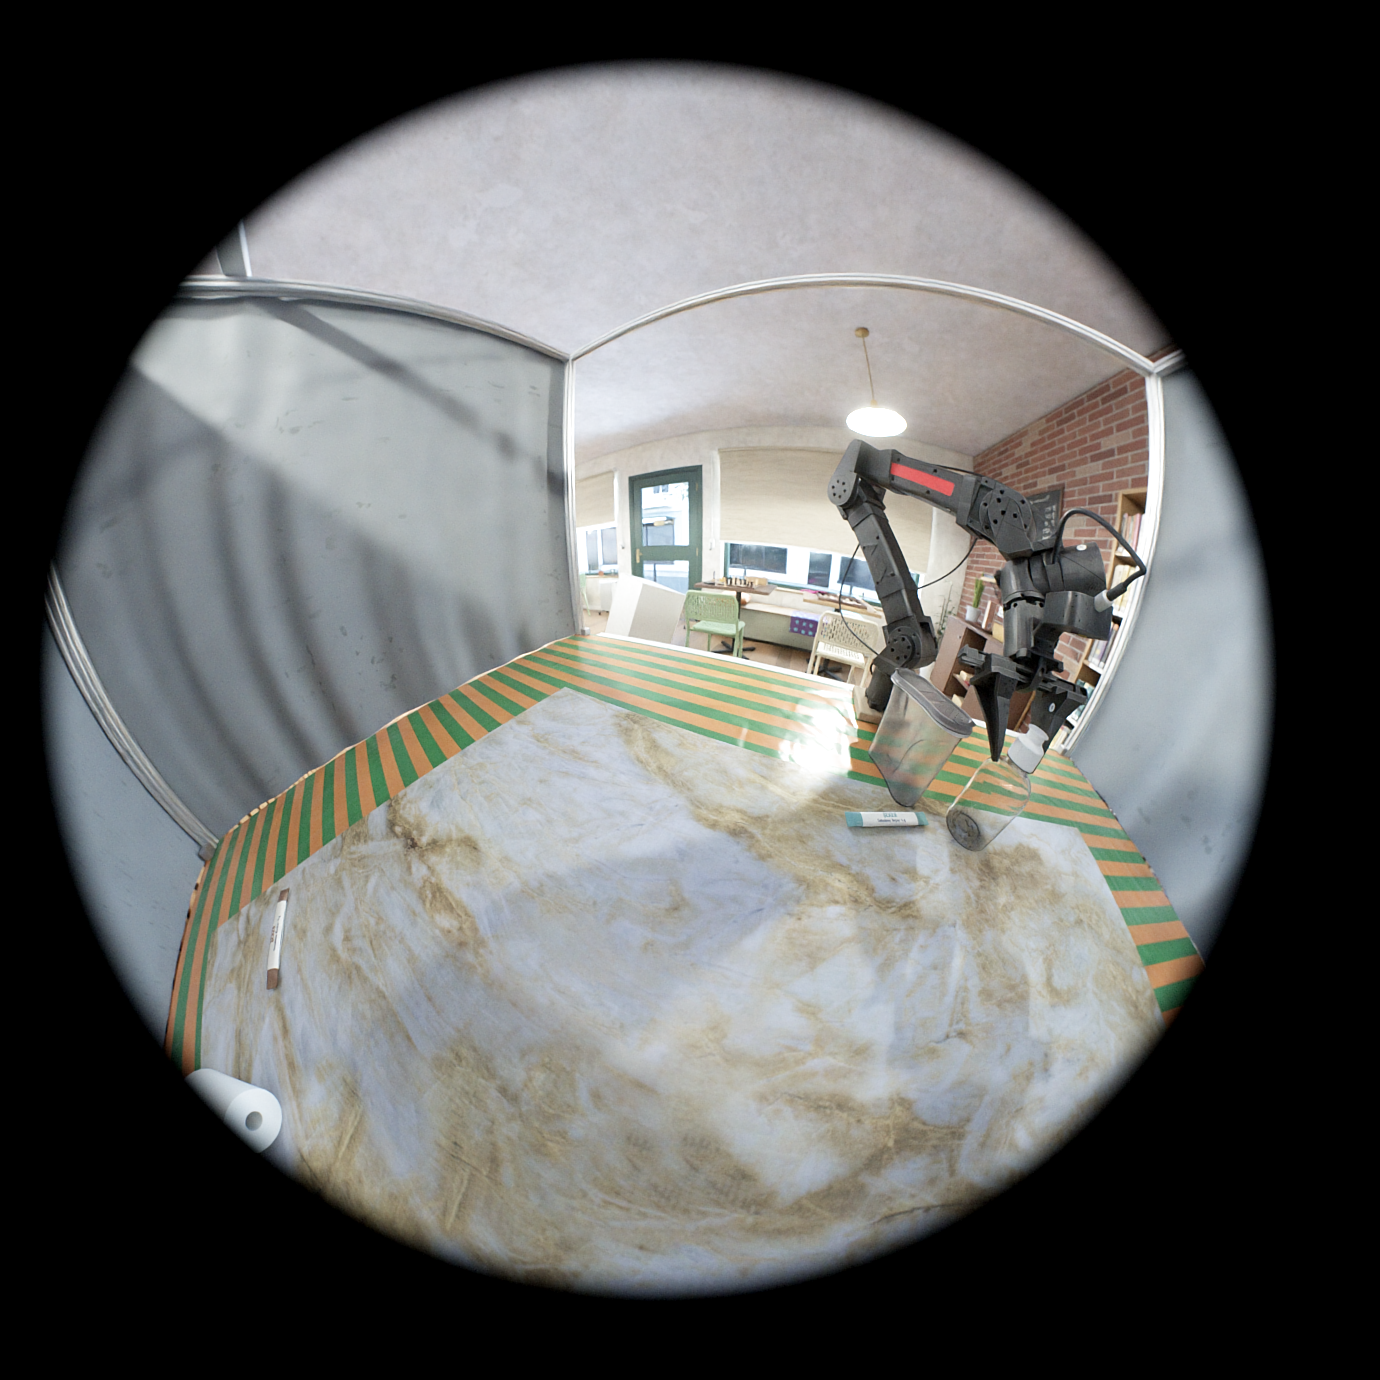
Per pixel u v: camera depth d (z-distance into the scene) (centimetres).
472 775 24.0
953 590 176.1
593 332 76.6
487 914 11.7
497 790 22.7
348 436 10.8
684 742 30.0
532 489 45.0
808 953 9.4
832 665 250.5
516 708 36.6
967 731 11.9
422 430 20.3
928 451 124.1
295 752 15.0
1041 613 6.7
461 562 37.6
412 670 34.0
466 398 22.8
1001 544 9.2
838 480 27.9
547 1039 5.0
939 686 171.7
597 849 18.1
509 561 46.7
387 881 10.8
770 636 296.6
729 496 281.5
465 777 23.6
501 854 16.5
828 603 179.7
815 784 22.8
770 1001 7.1
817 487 221.9
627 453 317.9
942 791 17.6
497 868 15.3
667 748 29.2
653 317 20.7
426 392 16.6
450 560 35.8
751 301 45.3
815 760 25.9
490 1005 6.0
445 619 37.9
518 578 49.5
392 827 15.6
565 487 50.0
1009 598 10.0
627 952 10.9
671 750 28.9
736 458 252.2
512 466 38.0
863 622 129.8
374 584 24.8
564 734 31.4
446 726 31.8
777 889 14.2
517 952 9.8
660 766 26.7
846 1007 5.2
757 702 37.2
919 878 11.0
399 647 31.2
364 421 11.5
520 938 10.8
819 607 288.0
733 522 295.3
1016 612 9.2
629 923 12.8
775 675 44.8
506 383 26.8
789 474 231.3
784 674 45.1
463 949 8.8
